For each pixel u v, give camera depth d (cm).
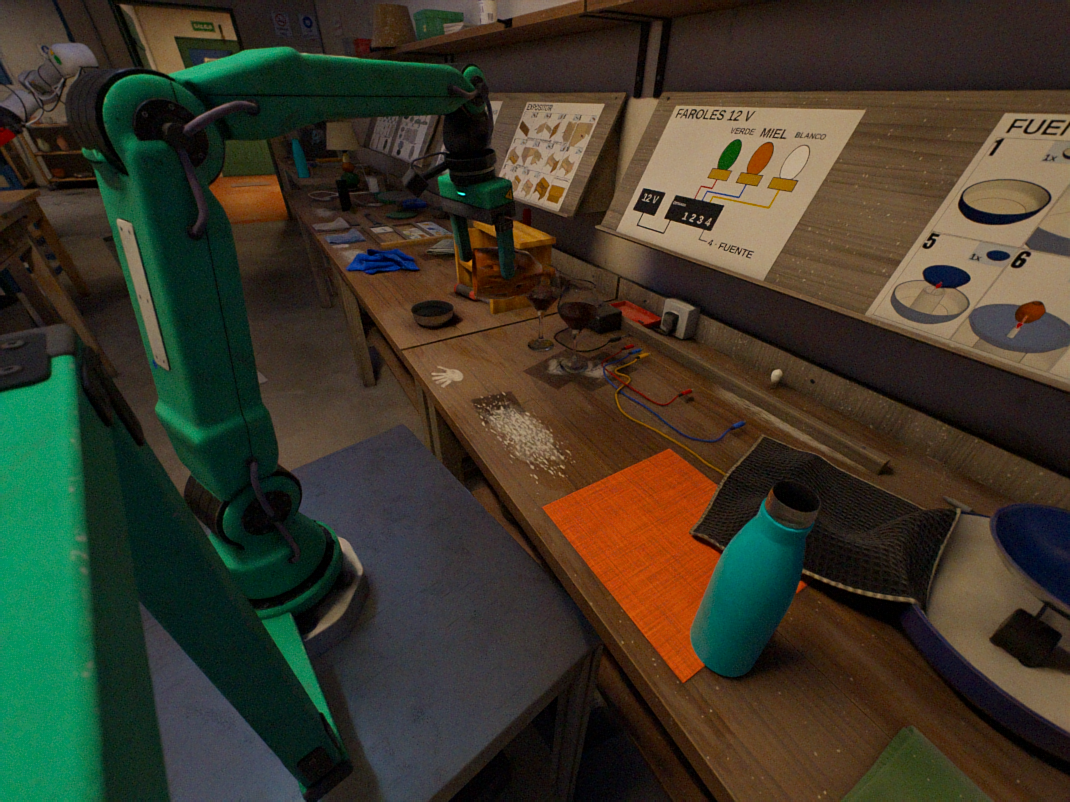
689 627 52.9
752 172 85.5
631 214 107.5
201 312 35.3
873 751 43.2
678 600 55.7
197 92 31.7
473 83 51.4
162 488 19.9
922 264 64.0
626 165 123.7
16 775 6.1
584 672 59.1
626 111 118.3
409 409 225.7
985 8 60.5
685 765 82.2
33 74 164.8
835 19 74.7
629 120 118.3
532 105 146.8
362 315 249.0
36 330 16.9
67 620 7.9
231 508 43.1
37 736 6.4
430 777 45.5
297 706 32.1
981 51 61.9
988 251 59.0
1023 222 56.9
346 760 39.5
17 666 7.2
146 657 9.7
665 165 101.7
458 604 61.0
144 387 239.6
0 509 9.9
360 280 151.7
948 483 73.8
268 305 335.0
